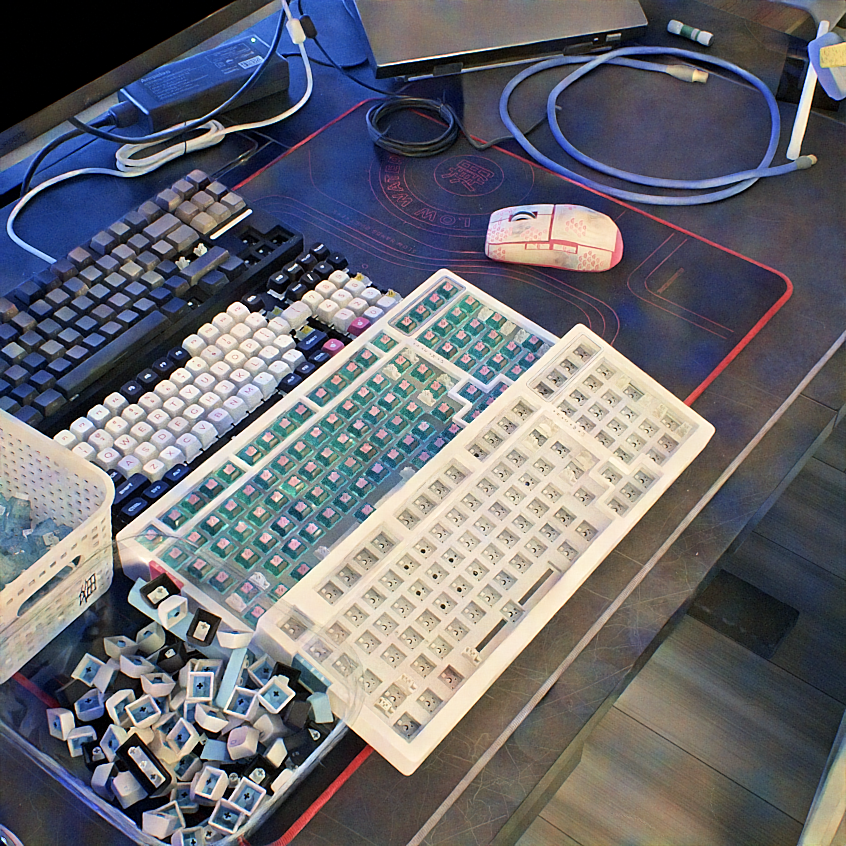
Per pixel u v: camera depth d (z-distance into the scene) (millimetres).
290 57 1558
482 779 932
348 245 1315
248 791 881
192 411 1118
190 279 1229
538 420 1100
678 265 1303
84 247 1250
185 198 1301
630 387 1148
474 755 941
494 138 1450
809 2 1734
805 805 1750
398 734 926
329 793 915
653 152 1437
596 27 1542
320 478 1069
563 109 1490
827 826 1318
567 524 1058
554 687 984
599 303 1263
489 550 1029
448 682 966
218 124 1448
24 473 1037
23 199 1360
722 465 1132
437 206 1360
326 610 957
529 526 1049
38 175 1395
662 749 1801
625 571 1053
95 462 1076
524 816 975
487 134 1454
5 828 848
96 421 1108
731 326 1244
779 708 1848
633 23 1550
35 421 1112
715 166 1422
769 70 1556
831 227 1354
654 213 1365
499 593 1005
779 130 1457
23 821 902
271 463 1072
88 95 1138
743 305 1265
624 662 1000
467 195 1373
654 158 1430
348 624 963
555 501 1067
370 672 950
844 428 2213
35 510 1055
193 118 1455
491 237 1294
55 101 1113
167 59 1193
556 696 978
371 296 1220
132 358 1171
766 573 2006
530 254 1288
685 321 1248
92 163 1411
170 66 1476
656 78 1535
